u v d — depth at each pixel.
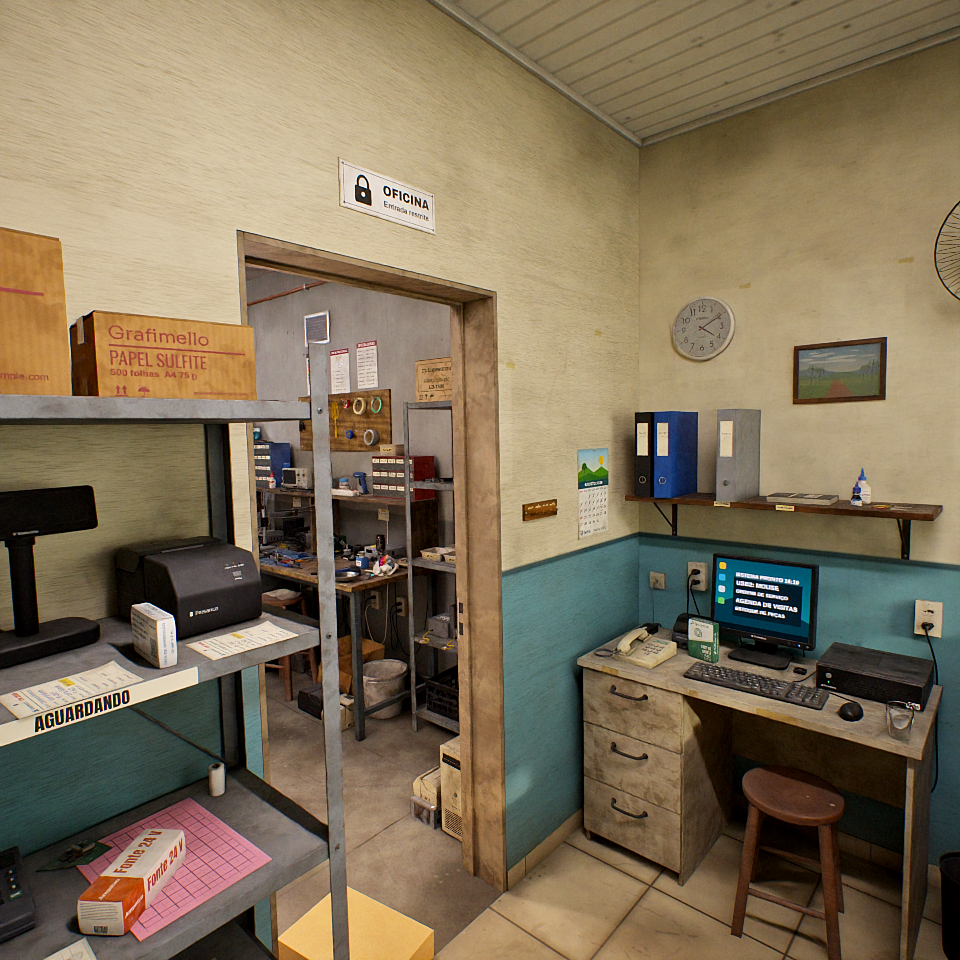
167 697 1.292
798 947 1.939
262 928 1.479
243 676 1.417
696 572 2.617
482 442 2.100
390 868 2.326
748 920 2.048
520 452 2.162
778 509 2.188
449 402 3.039
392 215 1.688
